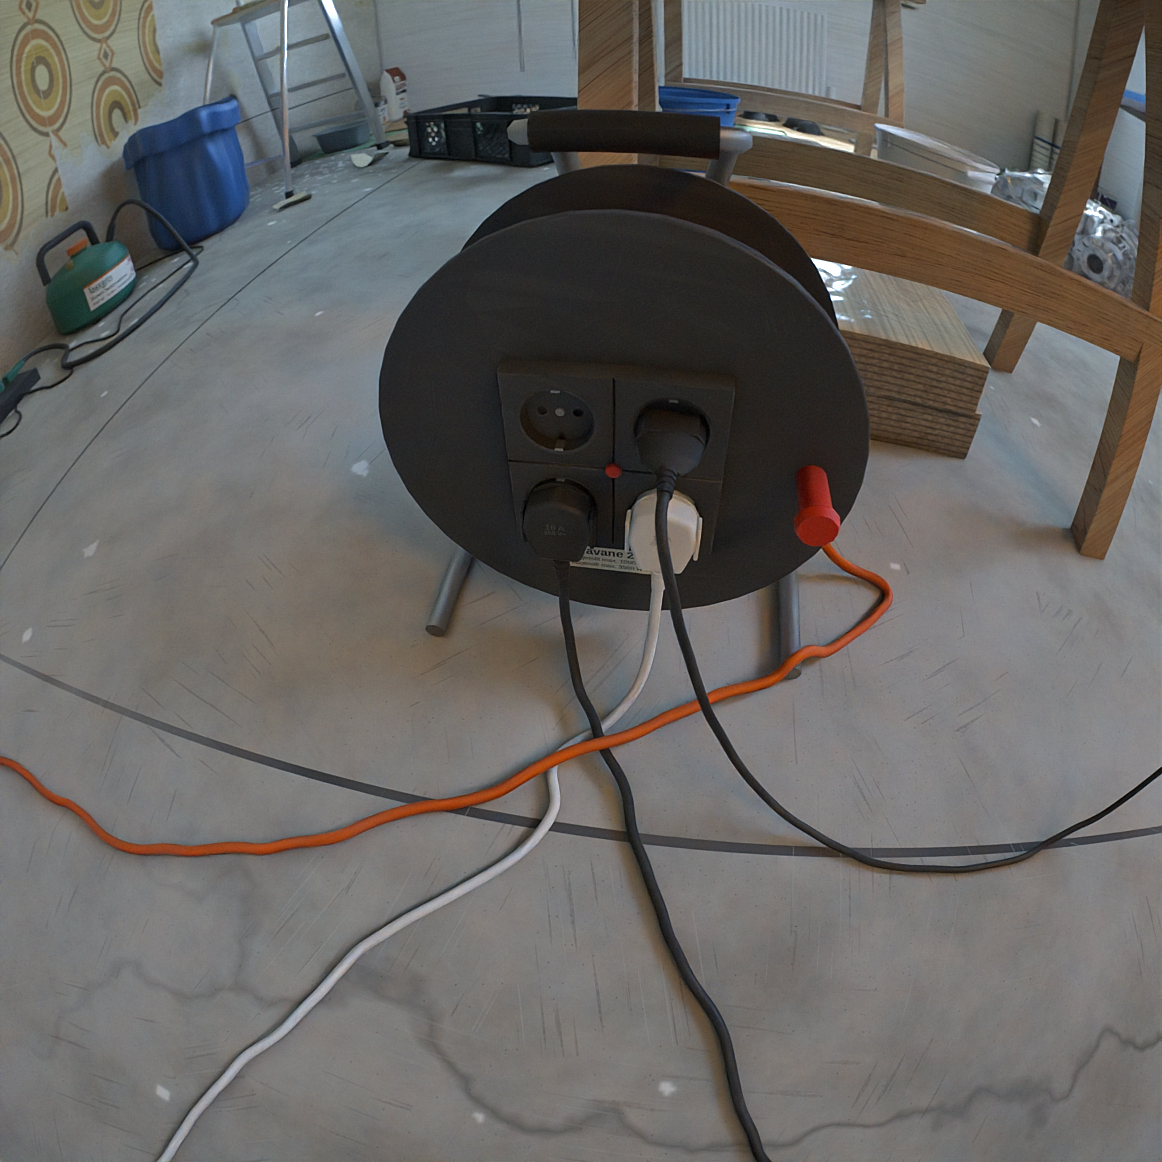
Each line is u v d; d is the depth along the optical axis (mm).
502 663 473
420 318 306
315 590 524
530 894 365
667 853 378
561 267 272
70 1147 184
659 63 2187
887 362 540
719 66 2135
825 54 1928
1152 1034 206
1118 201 1531
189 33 1112
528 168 1416
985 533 538
